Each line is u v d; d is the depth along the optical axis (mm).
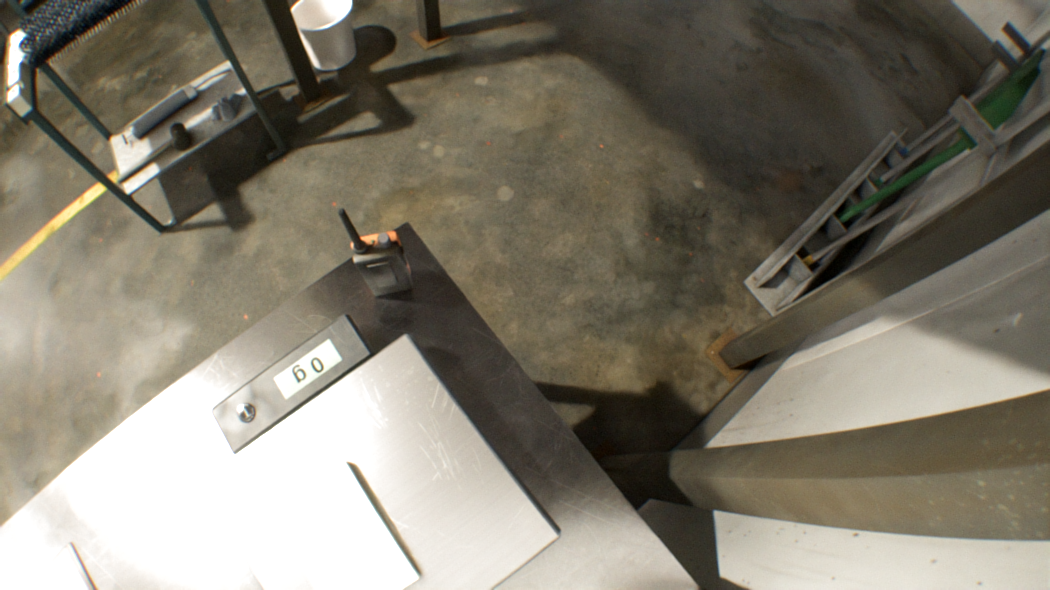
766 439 930
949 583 274
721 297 1643
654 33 2115
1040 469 171
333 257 1594
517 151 1793
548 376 1506
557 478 555
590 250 1668
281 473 473
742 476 533
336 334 551
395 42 1973
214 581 474
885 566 361
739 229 1750
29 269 1480
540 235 1674
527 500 485
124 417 1337
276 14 1376
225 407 509
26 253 1503
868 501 334
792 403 988
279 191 1670
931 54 2440
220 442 535
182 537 488
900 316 859
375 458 488
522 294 1594
